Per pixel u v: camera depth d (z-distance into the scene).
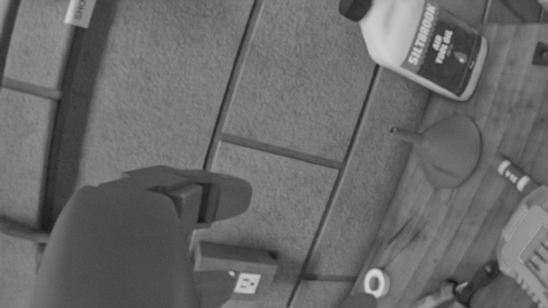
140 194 0.093
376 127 0.512
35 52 0.338
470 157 0.411
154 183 0.118
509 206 0.352
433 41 0.387
